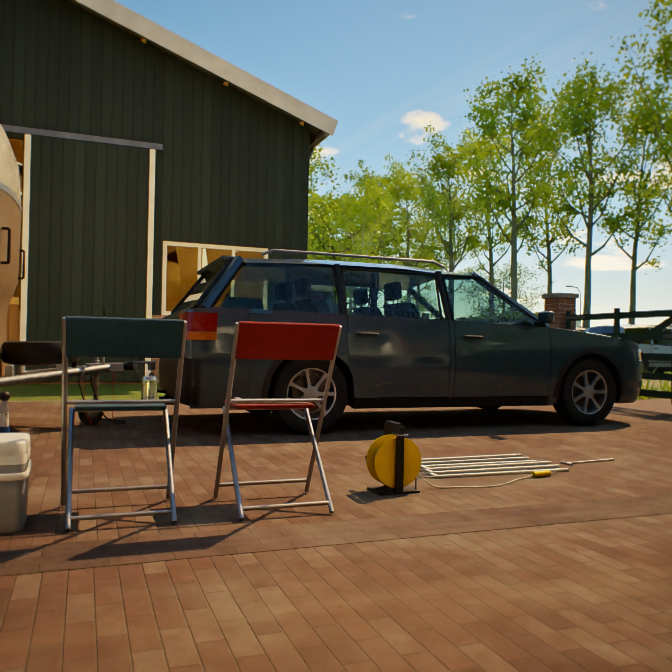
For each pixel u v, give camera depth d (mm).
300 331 2762
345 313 5420
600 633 1665
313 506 2926
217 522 2632
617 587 1993
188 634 1613
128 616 1712
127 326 2546
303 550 2293
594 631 1676
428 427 5931
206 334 4985
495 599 1878
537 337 6064
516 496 3205
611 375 6368
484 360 5843
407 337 5588
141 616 1714
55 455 4100
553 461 4240
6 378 4837
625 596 1921
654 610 1821
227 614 1737
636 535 2563
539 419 6807
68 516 2475
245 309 5134
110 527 2531
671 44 40757
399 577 2043
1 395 3119
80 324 2485
